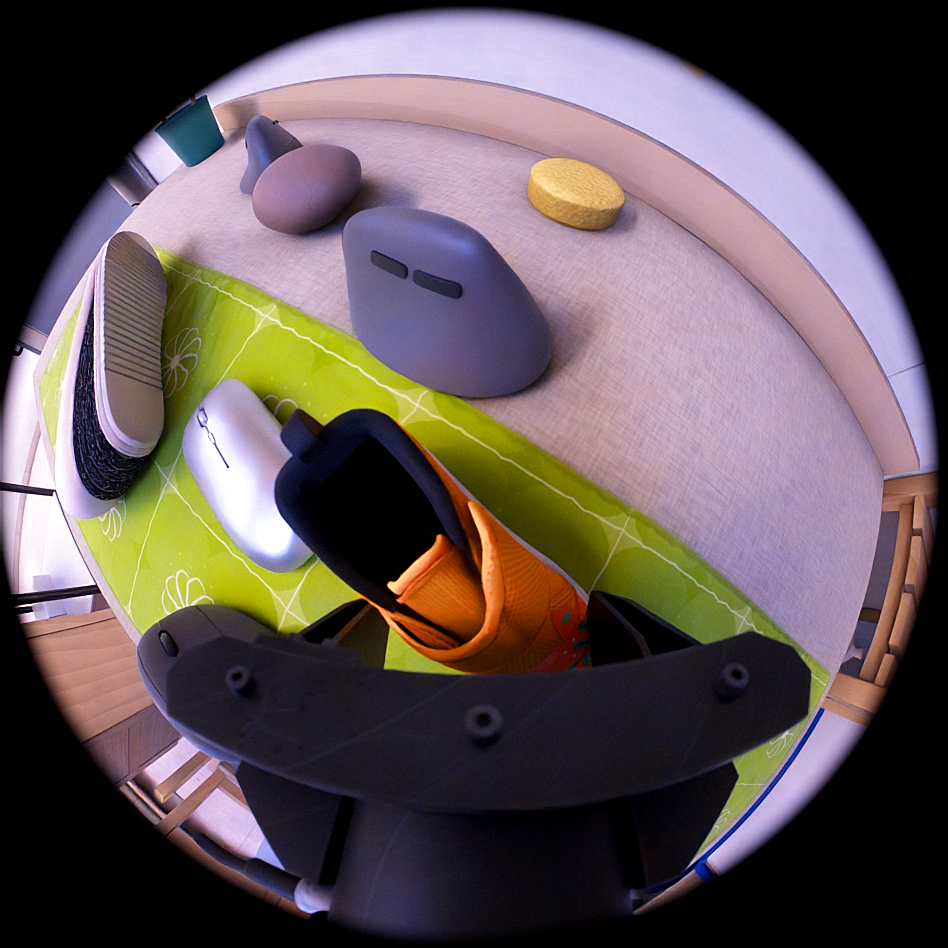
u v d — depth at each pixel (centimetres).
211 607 12.3
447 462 14.9
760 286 17.1
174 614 10.7
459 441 15.0
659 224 17.8
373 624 9.6
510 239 16.8
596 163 17.0
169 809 63.9
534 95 12.7
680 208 16.4
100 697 34.0
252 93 14.7
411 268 10.5
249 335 15.5
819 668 13.6
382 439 7.6
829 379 17.0
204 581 13.7
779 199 9.9
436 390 15.3
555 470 15.0
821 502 15.5
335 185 12.9
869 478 16.1
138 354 12.1
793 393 16.4
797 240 11.5
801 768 26.7
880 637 11.3
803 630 14.2
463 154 18.2
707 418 15.7
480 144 18.6
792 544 15.0
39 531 82.6
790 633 14.2
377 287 12.4
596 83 10.1
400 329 13.5
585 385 15.7
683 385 15.9
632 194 18.1
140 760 40.9
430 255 9.6
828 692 14.1
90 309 8.5
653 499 15.1
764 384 16.3
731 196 12.2
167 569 13.7
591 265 16.8
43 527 83.5
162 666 7.8
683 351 16.2
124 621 13.0
